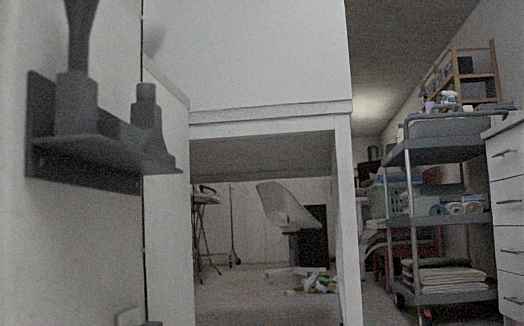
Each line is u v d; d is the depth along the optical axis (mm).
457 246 3212
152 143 706
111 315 672
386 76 5200
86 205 622
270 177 2512
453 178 3235
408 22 3761
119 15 771
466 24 3737
